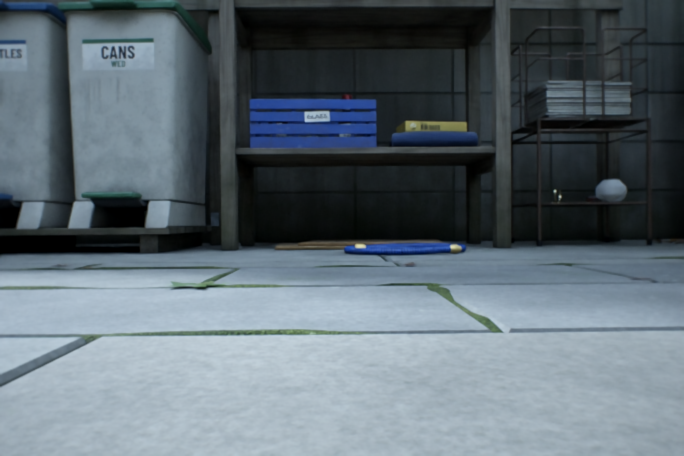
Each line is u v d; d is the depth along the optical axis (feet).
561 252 4.533
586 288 2.142
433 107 7.286
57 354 1.161
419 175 7.298
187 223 5.523
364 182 7.291
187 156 5.464
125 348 1.167
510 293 2.012
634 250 4.729
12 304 1.843
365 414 0.758
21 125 4.964
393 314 1.586
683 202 7.342
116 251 5.310
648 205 5.599
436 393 0.848
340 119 5.401
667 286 2.182
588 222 7.331
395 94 7.290
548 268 3.051
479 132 6.354
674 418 0.729
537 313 1.570
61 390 0.873
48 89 5.023
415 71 7.277
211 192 6.613
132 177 4.989
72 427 0.714
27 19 4.927
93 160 4.987
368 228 7.299
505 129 5.273
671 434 0.675
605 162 6.662
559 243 6.295
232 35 5.232
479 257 4.004
